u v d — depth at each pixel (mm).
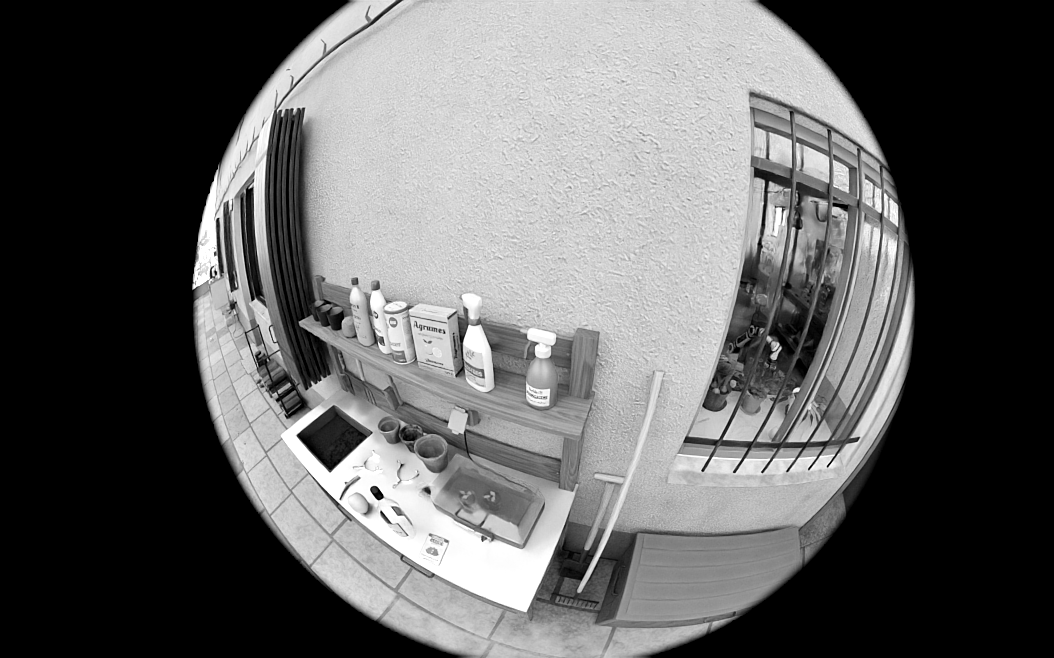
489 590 542
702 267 627
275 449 1415
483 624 752
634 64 501
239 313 3042
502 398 767
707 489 846
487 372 761
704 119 503
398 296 967
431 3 525
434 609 777
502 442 1057
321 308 1047
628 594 688
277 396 1815
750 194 608
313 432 1032
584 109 583
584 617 849
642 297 700
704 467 848
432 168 754
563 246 719
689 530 966
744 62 397
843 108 300
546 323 808
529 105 614
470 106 655
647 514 987
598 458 933
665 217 618
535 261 756
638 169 599
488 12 519
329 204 961
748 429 1022
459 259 827
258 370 1897
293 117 736
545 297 782
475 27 550
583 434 836
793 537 675
